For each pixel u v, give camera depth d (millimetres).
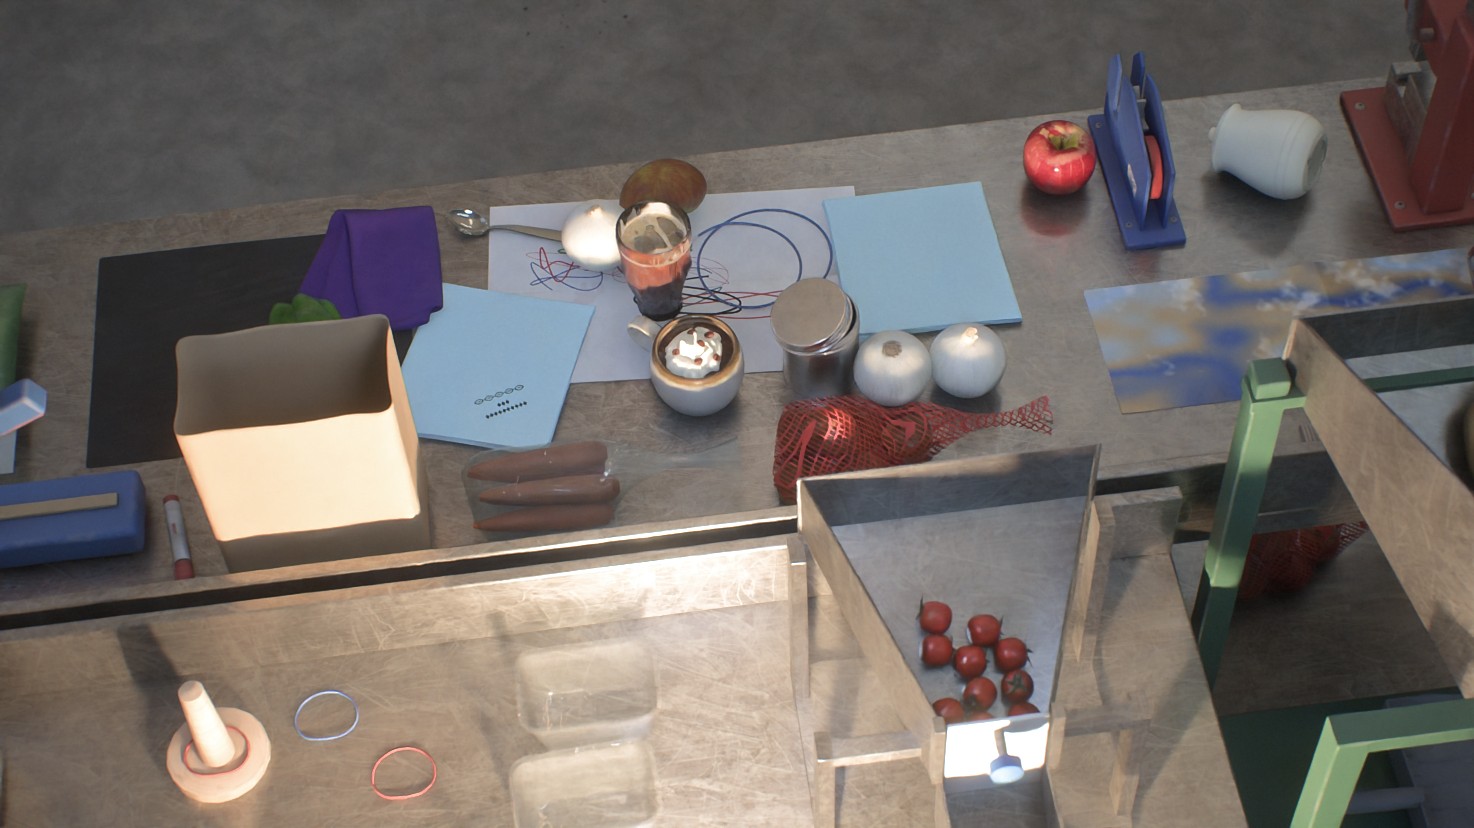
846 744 2036
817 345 2417
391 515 2312
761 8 4040
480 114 3907
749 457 2464
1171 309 2565
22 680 2295
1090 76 3910
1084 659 2283
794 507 2301
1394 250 2607
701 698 2287
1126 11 4003
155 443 2503
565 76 3955
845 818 2196
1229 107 2751
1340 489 2378
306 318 2492
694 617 2345
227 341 2252
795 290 2456
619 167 2727
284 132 3898
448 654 2329
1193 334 2543
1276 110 2620
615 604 2318
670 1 4059
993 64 3936
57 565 2411
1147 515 2310
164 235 2687
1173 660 2295
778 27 4009
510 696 2297
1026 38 3971
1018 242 2634
